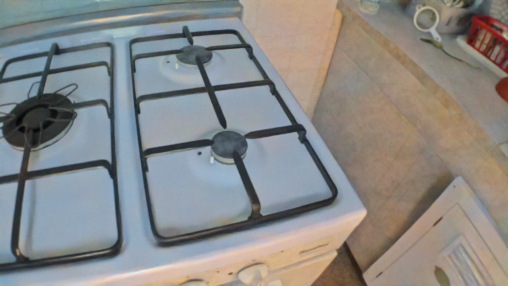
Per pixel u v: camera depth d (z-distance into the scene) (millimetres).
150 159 447
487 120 589
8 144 421
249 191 383
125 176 412
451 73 714
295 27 1007
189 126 502
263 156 470
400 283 900
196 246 355
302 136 489
